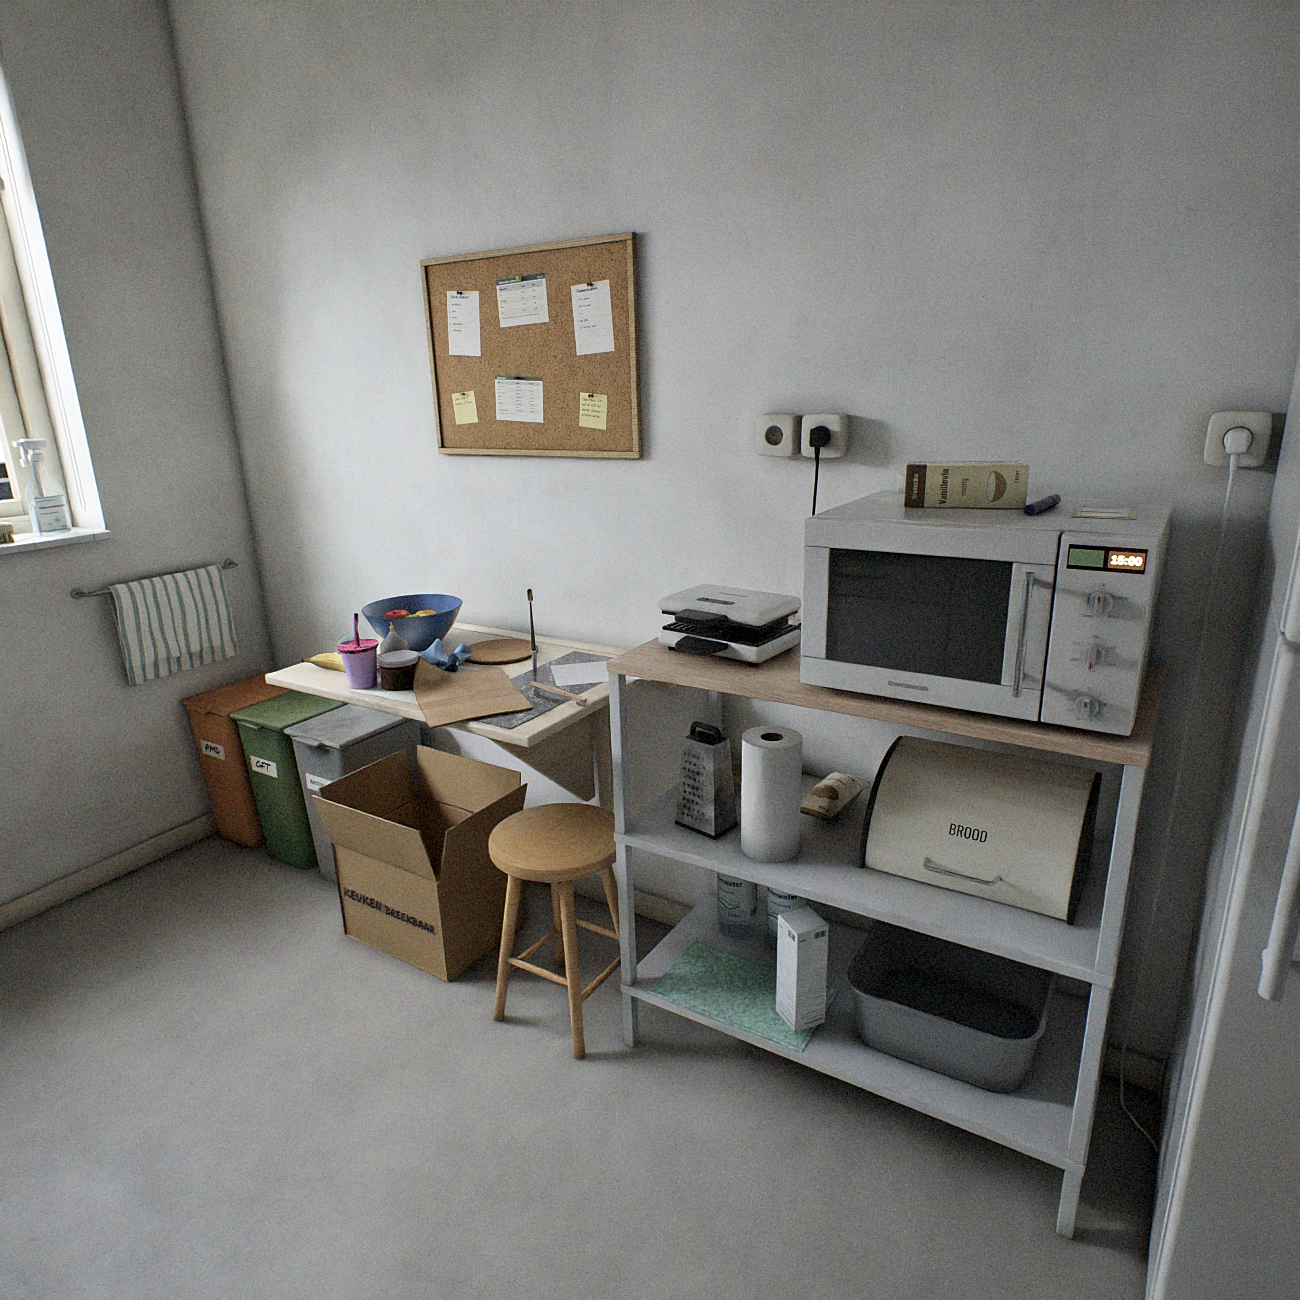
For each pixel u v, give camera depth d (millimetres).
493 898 2225
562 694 1824
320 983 2130
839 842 1689
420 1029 1968
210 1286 1414
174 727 2722
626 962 1836
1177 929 1650
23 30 2152
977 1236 1461
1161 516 1294
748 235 1731
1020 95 1432
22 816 2390
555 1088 1793
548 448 2116
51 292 2295
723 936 2005
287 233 2408
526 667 2046
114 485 2475
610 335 1941
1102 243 1426
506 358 2111
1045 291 1487
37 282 2318
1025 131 1441
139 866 2672
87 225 2329
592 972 2143
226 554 2790
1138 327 1430
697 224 1780
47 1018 2036
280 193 2381
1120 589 1163
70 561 2405
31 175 2207
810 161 1632
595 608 2185
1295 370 1293
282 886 2553
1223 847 1216
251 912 2429
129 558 2538
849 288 1656
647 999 1829
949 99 1486
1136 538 1142
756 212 1711
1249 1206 1072
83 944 2308
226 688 2799
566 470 2119
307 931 2337
